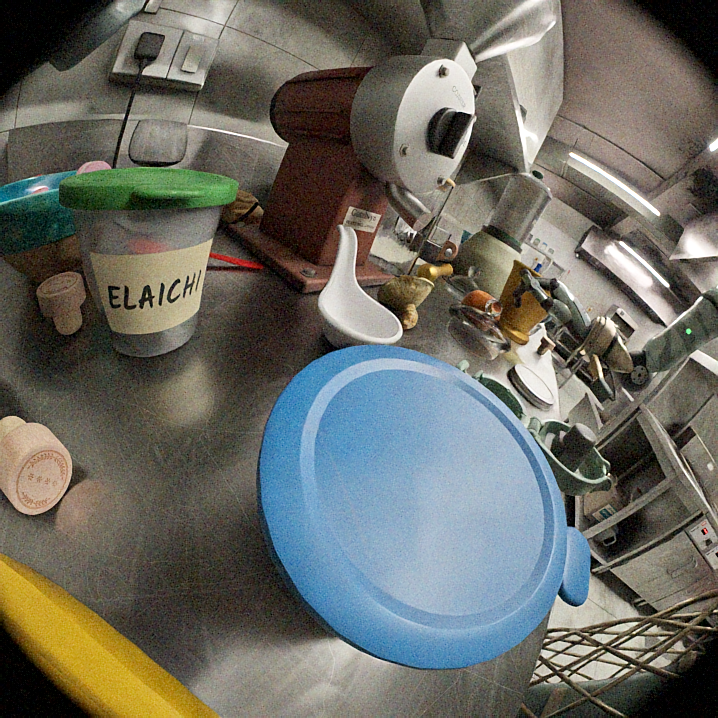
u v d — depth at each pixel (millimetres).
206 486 82
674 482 517
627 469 1154
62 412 63
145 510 62
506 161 797
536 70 649
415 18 199
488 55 119
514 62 538
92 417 72
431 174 216
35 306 81
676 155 607
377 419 63
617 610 594
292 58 254
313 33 224
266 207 289
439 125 158
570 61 634
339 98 162
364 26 248
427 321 300
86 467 57
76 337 91
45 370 67
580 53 498
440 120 154
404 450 58
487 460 65
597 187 1752
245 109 293
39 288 62
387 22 230
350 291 204
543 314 374
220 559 63
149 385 100
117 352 102
